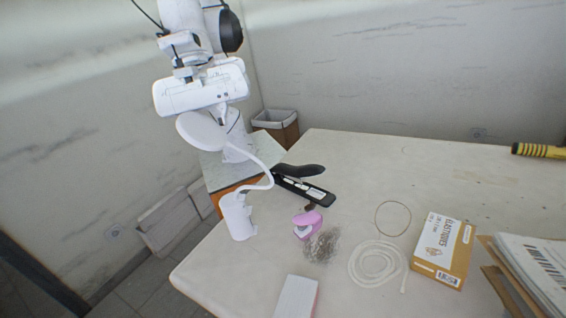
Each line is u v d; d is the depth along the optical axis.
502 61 1.311
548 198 0.563
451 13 1.312
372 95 1.767
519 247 0.352
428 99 1.594
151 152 1.468
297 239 0.588
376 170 0.760
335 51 1.733
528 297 0.300
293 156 0.916
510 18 1.211
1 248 0.982
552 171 0.631
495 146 0.759
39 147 1.042
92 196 1.238
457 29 1.334
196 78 0.473
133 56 1.304
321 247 0.557
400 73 1.596
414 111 1.678
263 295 0.486
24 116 0.990
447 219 0.506
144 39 1.339
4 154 0.959
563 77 1.227
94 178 1.234
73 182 1.162
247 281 0.517
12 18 0.924
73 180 1.161
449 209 0.585
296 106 2.164
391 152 0.828
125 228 1.403
